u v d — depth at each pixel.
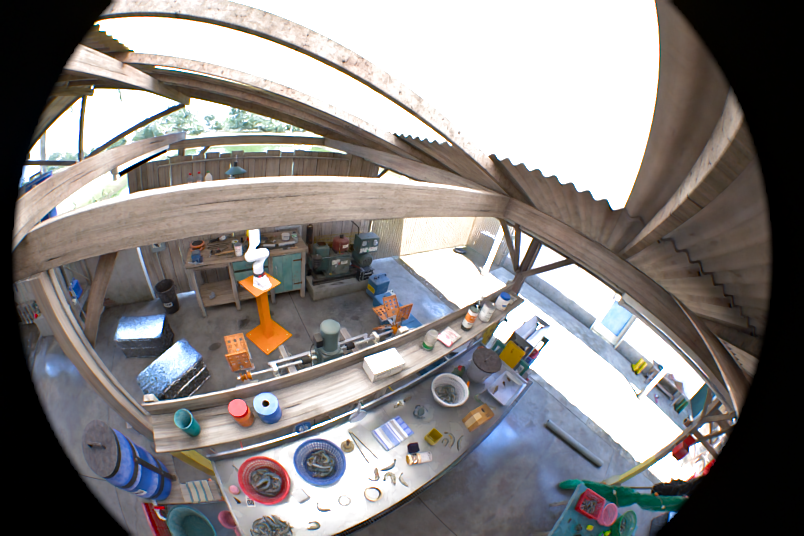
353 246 3.809
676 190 0.199
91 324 0.274
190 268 2.123
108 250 0.263
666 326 0.522
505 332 3.641
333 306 3.434
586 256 0.876
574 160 0.510
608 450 1.513
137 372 1.382
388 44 0.407
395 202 0.736
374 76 0.491
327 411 0.739
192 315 2.456
